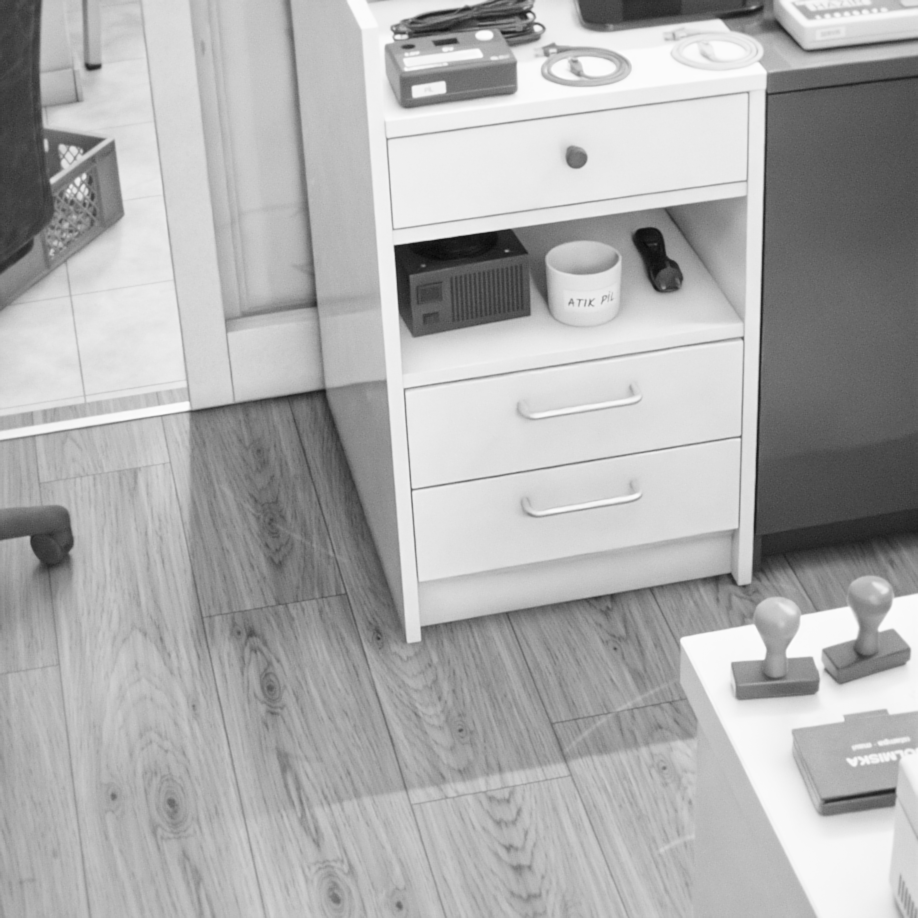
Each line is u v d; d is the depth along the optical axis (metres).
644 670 2.723
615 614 2.821
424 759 2.602
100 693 2.732
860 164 2.562
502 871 2.435
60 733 2.669
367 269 2.599
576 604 2.843
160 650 2.800
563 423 2.665
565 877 2.423
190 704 2.707
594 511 2.745
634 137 2.479
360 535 2.995
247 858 2.470
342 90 2.571
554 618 2.820
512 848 2.466
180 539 3.007
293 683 2.733
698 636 1.577
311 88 2.874
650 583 2.864
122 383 3.364
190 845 2.492
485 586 2.807
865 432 2.773
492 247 2.656
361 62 2.379
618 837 2.473
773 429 2.738
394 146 2.420
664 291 2.717
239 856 2.474
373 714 2.676
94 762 2.621
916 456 2.812
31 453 3.208
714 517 2.791
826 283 2.640
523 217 2.507
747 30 2.570
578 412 2.616
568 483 2.713
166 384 3.355
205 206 3.101
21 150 2.633
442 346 2.636
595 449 2.695
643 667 2.728
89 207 3.874
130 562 2.966
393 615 2.841
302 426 3.236
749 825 1.464
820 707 1.504
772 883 1.455
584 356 2.625
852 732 1.452
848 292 2.654
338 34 2.529
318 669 2.754
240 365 3.253
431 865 2.449
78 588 2.921
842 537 2.921
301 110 3.031
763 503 2.797
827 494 2.812
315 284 3.300
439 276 2.620
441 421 2.625
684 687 1.585
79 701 2.720
